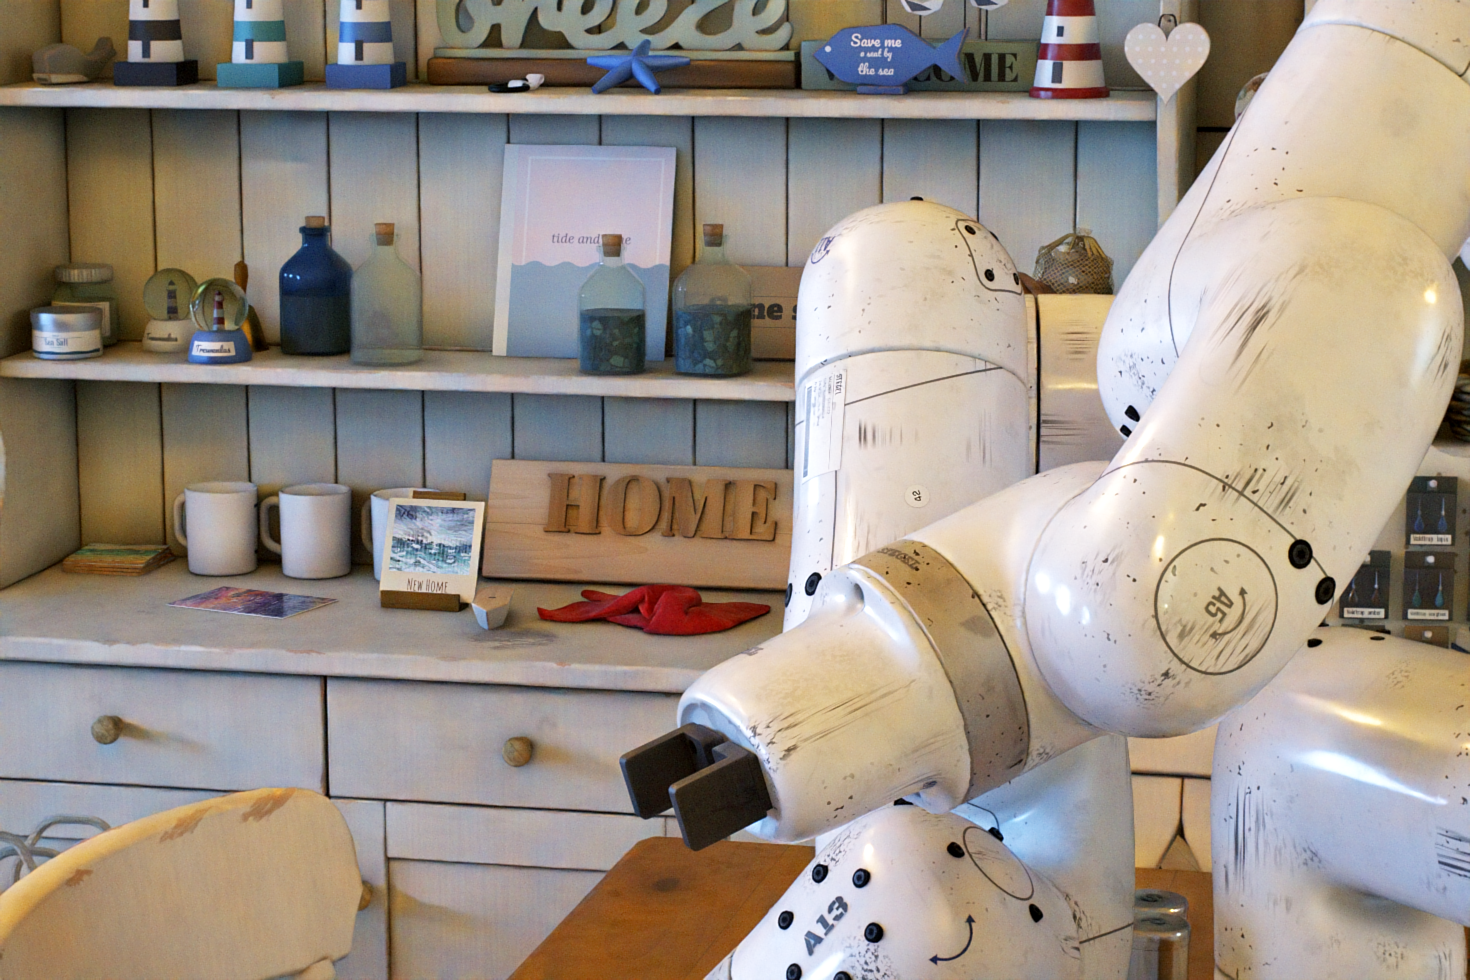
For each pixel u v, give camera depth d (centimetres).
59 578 376.3
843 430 109.9
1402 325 94.0
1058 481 97.4
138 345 377.5
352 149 374.8
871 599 95.0
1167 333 97.6
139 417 385.9
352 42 358.2
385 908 345.8
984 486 109.0
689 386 350.5
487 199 372.5
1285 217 95.8
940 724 93.5
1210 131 356.6
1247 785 105.1
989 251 112.4
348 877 179.5
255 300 380.4
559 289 367.4
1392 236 95.0
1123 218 357.7
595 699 336.9
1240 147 101.2
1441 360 94.9
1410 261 94.7
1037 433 121.3
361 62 358.2
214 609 359.1
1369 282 93.9
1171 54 330.1
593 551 371.4
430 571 361.4
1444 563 324.9
